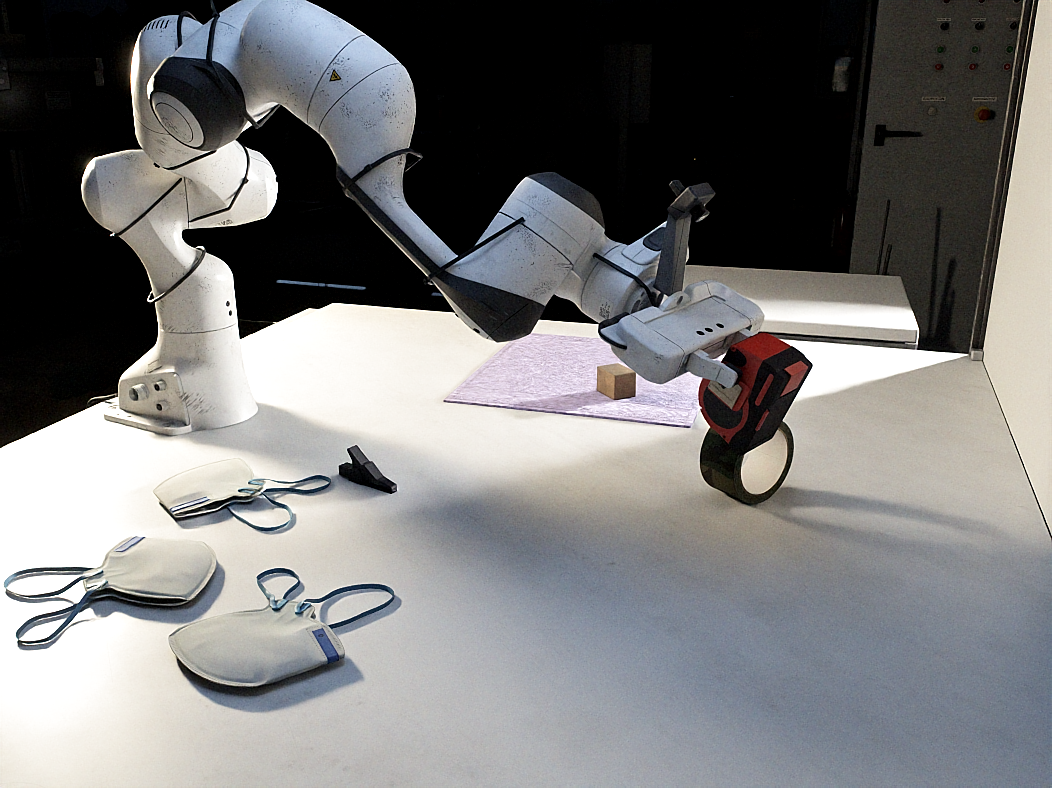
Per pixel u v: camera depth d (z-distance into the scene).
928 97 3.671
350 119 0.963
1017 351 1.400
